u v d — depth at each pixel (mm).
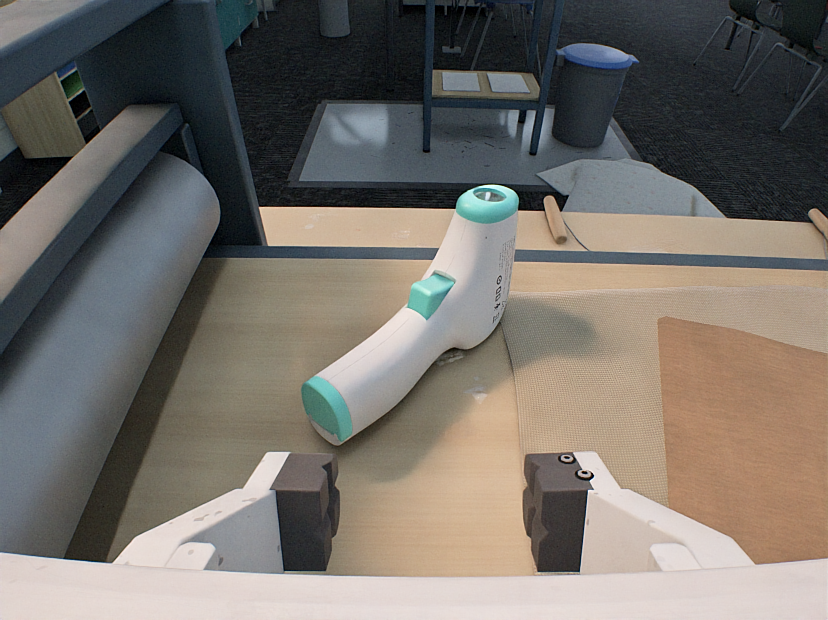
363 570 213
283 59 2965
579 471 92
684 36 3671
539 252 395
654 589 51
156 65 297
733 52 3438
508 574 213
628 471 248
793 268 389
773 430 261
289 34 3372
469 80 2042
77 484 188
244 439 259
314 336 313
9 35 165
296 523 89
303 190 1852
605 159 2080
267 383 286
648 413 274
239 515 80
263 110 2392
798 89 2932
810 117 2590
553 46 1765
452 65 2908
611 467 249
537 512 91
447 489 242
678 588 51
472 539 224
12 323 179
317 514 89
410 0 3745
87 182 238
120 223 253
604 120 2068
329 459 99
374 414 248
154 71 300
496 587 53
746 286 356
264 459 98
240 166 350
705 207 1821
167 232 273
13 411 173
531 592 52
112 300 227
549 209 507
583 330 319
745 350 303
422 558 218
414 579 55
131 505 230
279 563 89
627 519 79
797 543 216
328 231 493
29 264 191
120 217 256
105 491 235
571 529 88
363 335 314
